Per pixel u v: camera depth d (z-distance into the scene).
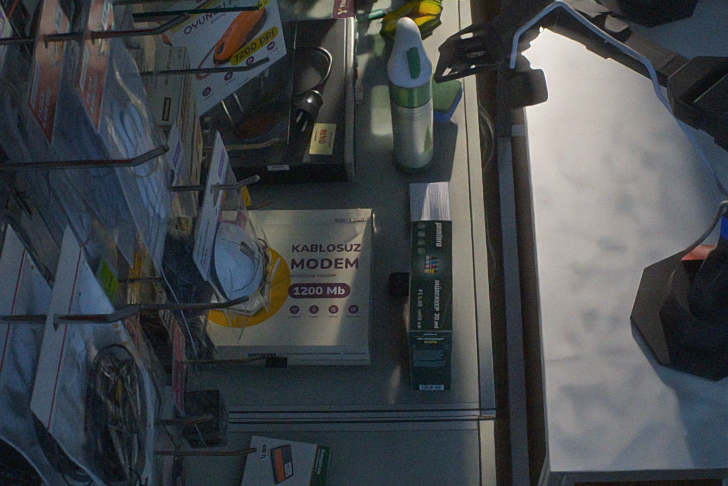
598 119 1.645
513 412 2.143
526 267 2.489
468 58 1.346
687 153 1.596
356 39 1.562
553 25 1.265
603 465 1.334
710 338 1.371
